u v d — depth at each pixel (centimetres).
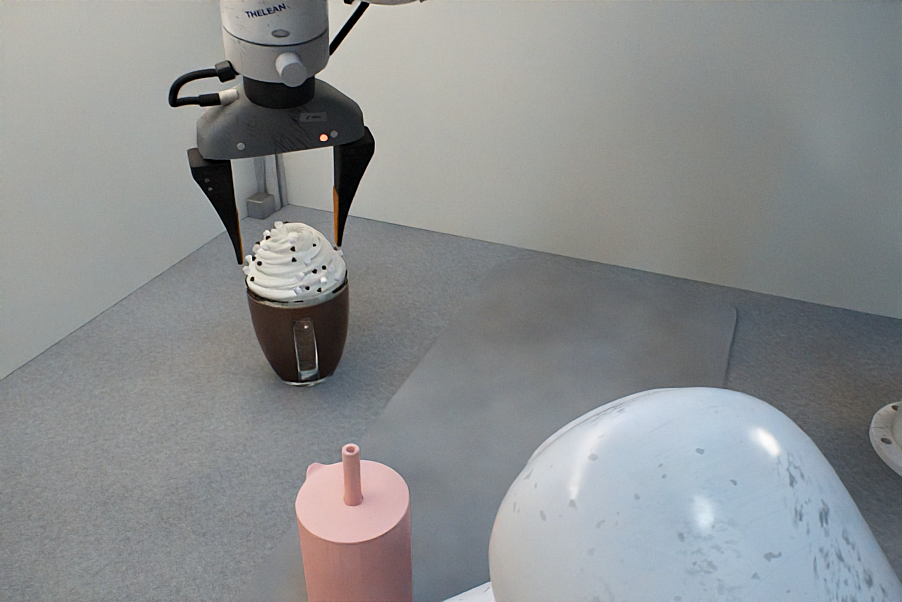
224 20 54.2
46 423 71.5
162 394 75.2
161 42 87.6
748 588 12.6
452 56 92.7
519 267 96.3
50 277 80.0
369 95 99.5
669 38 82.4
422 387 75.6
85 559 58.2
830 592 12.8
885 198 81.8
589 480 13.8
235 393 75.3
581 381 76.5
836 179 82.7
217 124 59.0
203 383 76.7
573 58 87.3
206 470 66.3
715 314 87.1
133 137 86.6
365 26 95.1
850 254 85.9
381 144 102.3
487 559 57.9
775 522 13.1
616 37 84.4
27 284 77.6
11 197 73.9
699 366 78.7
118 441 69.4
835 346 82.6
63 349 81.6
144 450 68.4
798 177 84.1
